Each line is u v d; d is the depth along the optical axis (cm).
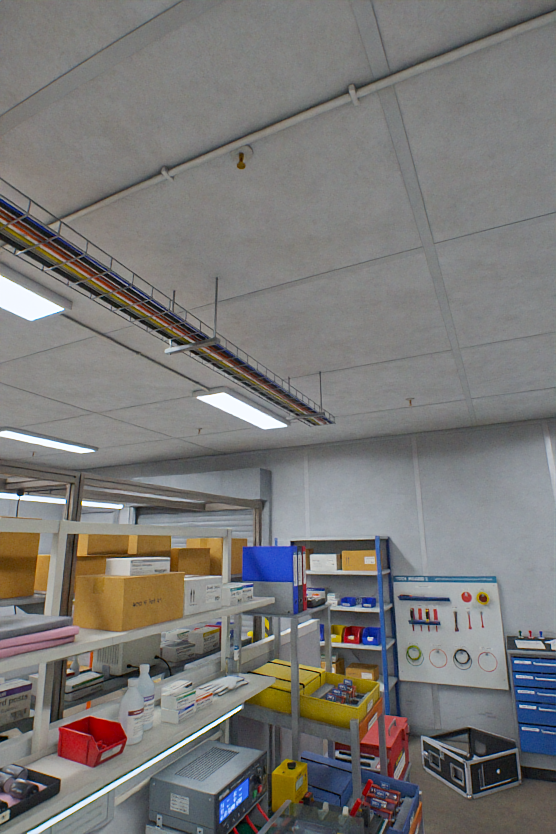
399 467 499.0
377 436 514.1
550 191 153.1
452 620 435.3
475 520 453.0
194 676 194.9
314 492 534.9
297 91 118.1
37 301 211.0
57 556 136.7
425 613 442.3
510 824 283.5
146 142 132.8
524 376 330.6
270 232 173.7
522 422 455.9
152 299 163.3
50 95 117.0
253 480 539.9
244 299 221.2
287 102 121.2
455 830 280.2
